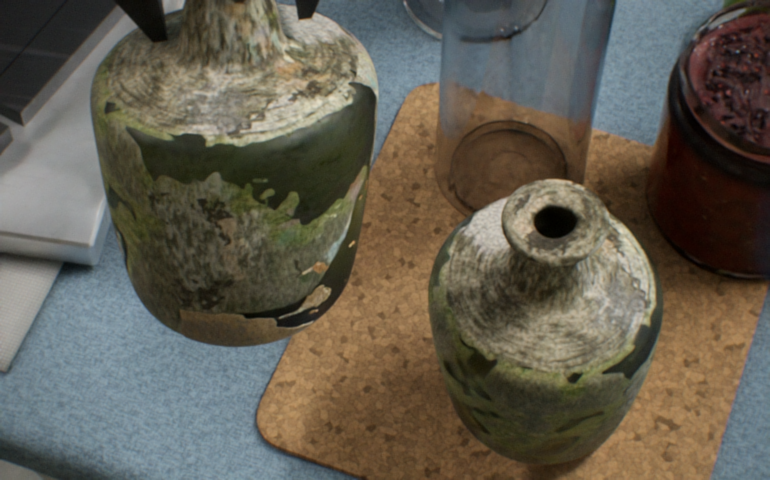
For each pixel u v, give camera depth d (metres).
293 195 0.456
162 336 0.672
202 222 0.456
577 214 0.549
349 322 0.671
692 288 0.680
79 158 0.697
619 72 0.746
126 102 0.457
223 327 0.485
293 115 0.451
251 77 0.457
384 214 0.700
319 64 0.468
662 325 0.670
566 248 0.540
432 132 0.724
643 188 0.707
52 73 0.709
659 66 0.748
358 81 0.467
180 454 0.643
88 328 0.674
